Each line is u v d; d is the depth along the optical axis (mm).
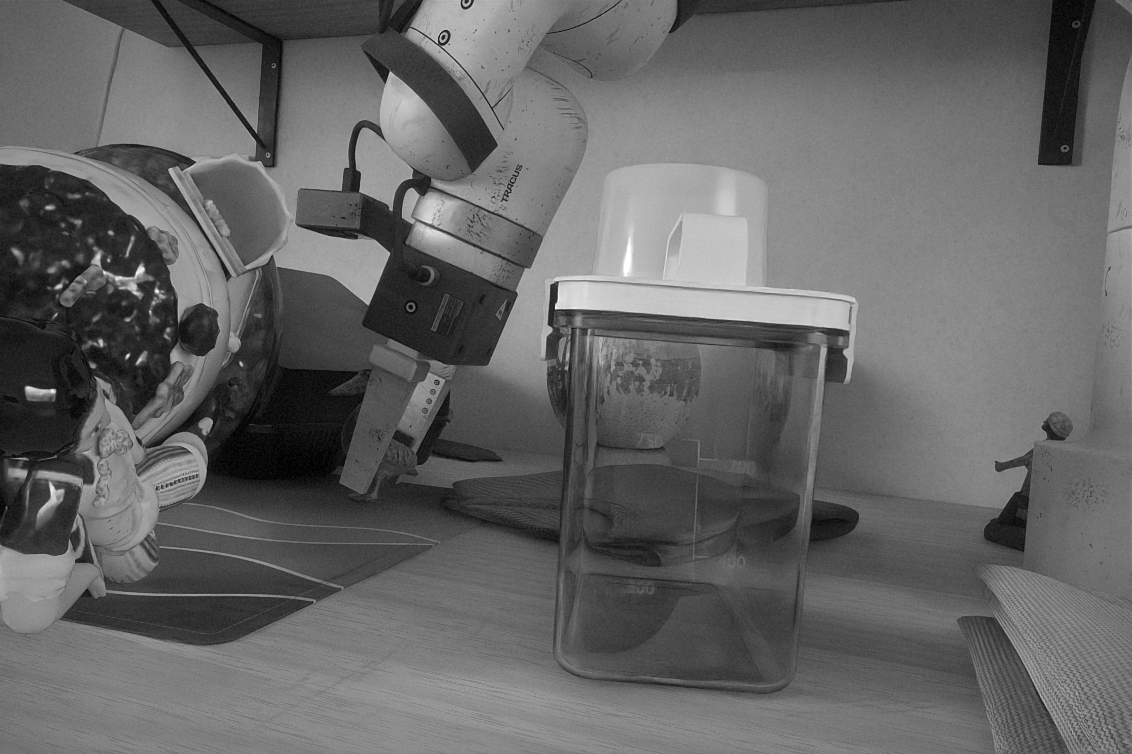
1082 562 376
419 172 516
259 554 396
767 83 804
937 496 754
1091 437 404
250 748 217
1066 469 387
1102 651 205
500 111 468
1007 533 561
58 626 291
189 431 389
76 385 236
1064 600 258
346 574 374
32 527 248
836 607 387
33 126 1128
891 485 767
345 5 867
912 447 761
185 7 906
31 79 1129
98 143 1016
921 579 453
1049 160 718
